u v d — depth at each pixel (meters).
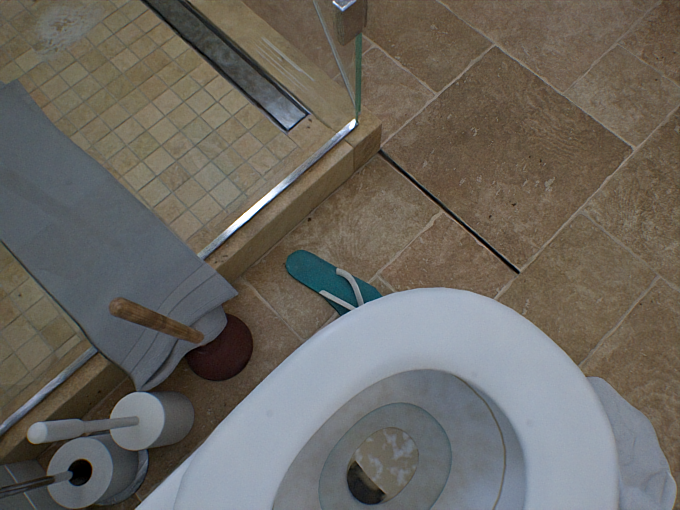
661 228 0.990
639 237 0.986
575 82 1.098
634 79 1.096
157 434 0.762
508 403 0.482
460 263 0.978
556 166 1.037
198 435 0.893
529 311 0.947
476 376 0.490
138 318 0.567
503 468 0.582
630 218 0.998
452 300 0.510
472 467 0.627
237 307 0.962
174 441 0.859
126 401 0.777
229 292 0.830
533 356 0.492
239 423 0.479
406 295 0.516
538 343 0.495
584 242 0.986
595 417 0.473
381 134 1.069
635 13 1.149
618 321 0.938
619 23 1.142
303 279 0.962
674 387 0.899
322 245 0.996
